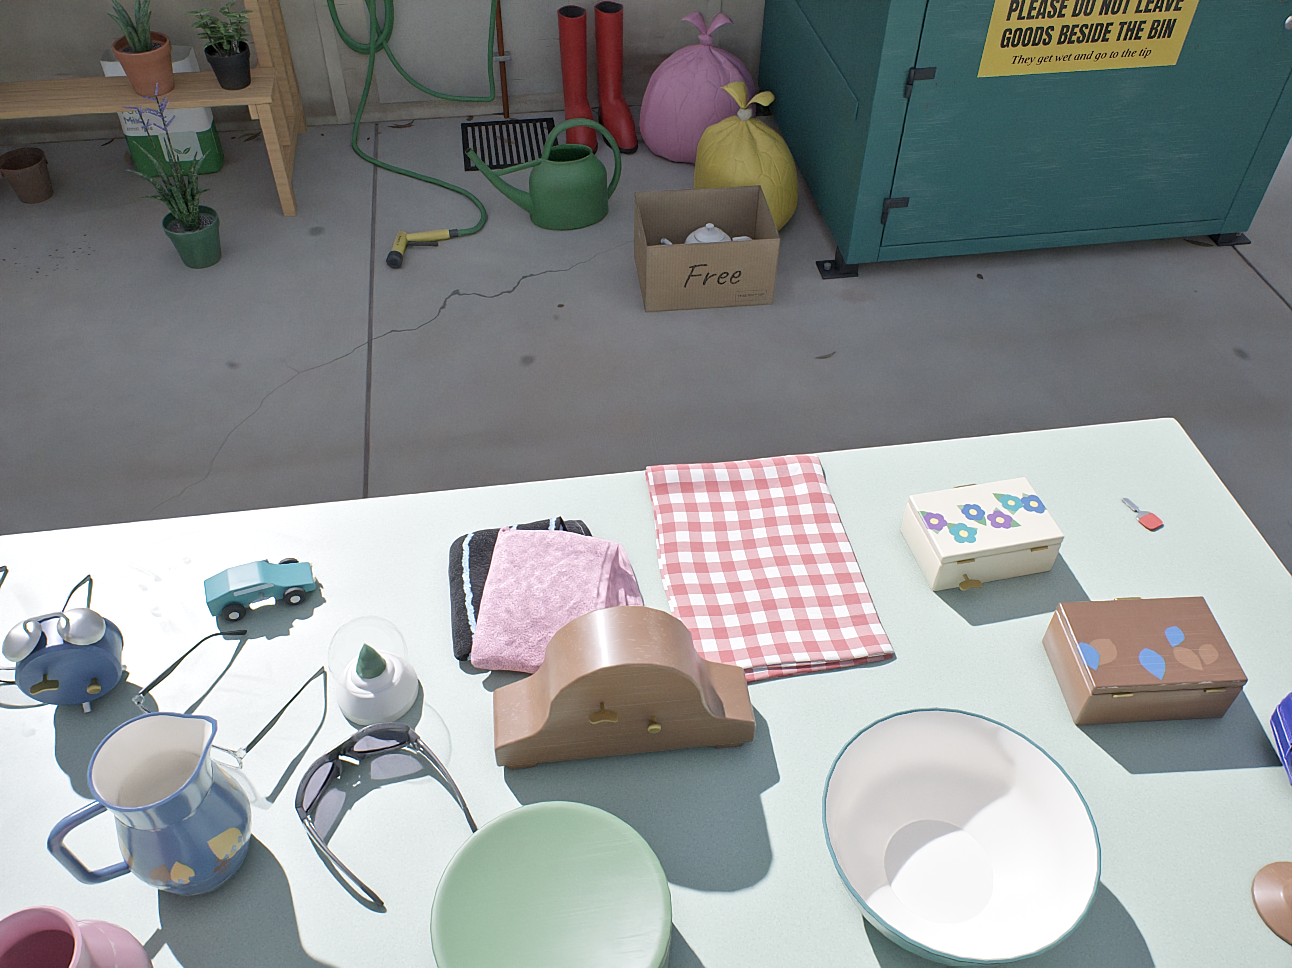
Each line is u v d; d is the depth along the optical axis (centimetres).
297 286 293.3
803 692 117.0
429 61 346.2
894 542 132.1
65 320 282.0
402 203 322.9
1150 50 261.4
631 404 261.2
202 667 118.6
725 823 106.4
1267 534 233.9
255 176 332.8
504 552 121.5
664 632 103.5
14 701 115.3
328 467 245.4
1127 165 283.6
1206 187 292.5
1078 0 249.7
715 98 324.7
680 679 102.0
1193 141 281.5
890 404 262.1
